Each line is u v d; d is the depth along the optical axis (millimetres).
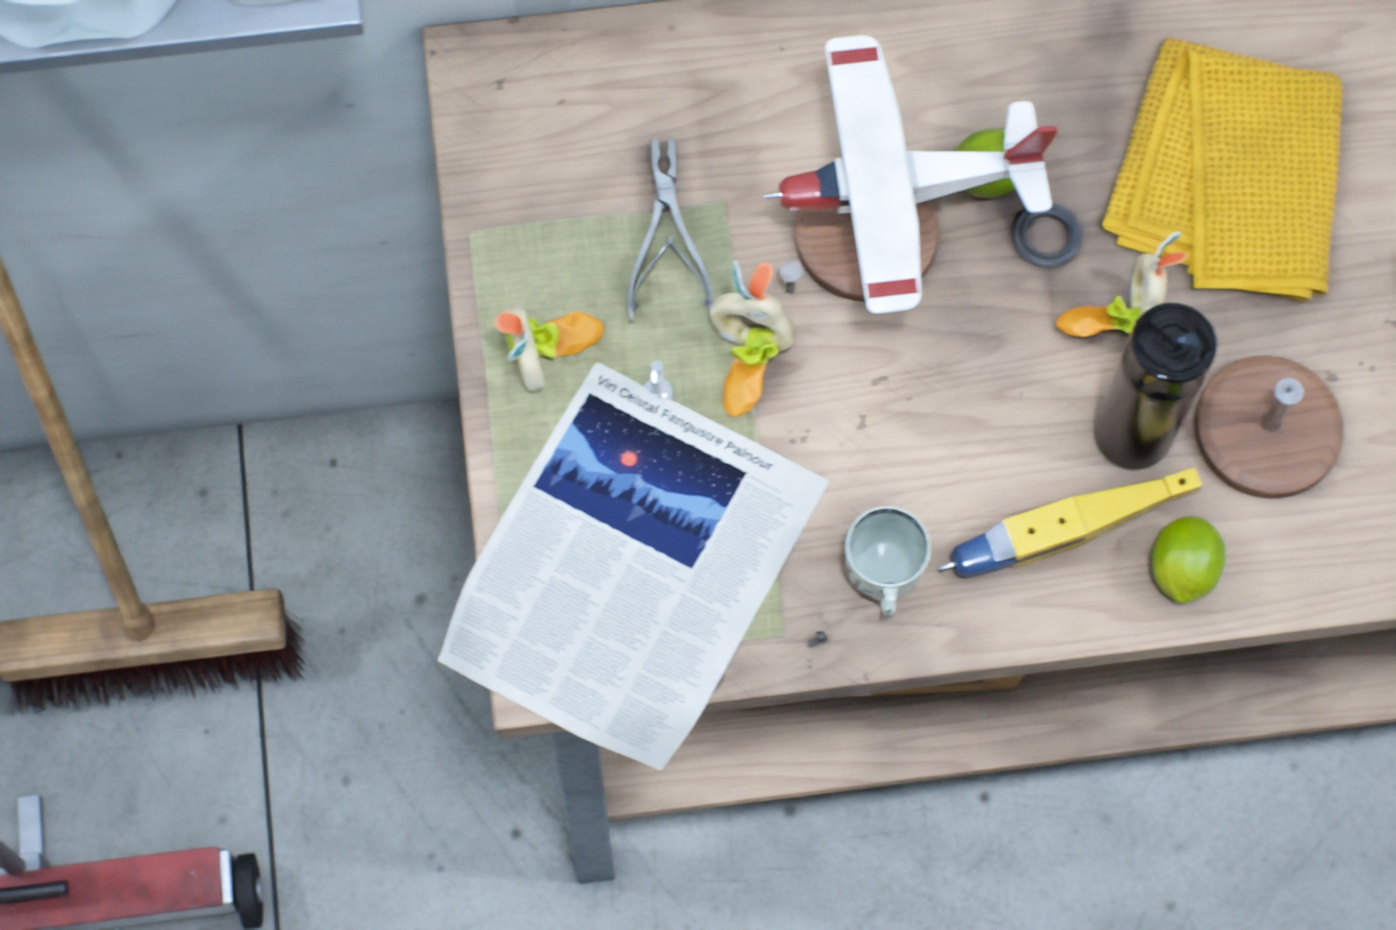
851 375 2209
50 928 2865
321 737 3002
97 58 1951
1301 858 2972
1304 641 2763
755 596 2144
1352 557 2163
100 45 1943
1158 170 2261
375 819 2972
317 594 3057
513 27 2312
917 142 2281
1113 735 2728
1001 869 2963
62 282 2702
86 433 3091
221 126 2435
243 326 2863
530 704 2113
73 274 2687
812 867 2961
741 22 2316
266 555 3072
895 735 2725
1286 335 2226
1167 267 2245
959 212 2260
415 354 2997
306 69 2357
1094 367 2215
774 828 2975
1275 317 2232
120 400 3011
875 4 2324
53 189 2509
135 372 2942
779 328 2158
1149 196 2252
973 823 2980
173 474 3103
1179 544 2108
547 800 2982
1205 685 2746
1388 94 2302
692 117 2286
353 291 2815
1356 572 2159
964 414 2199
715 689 2120
